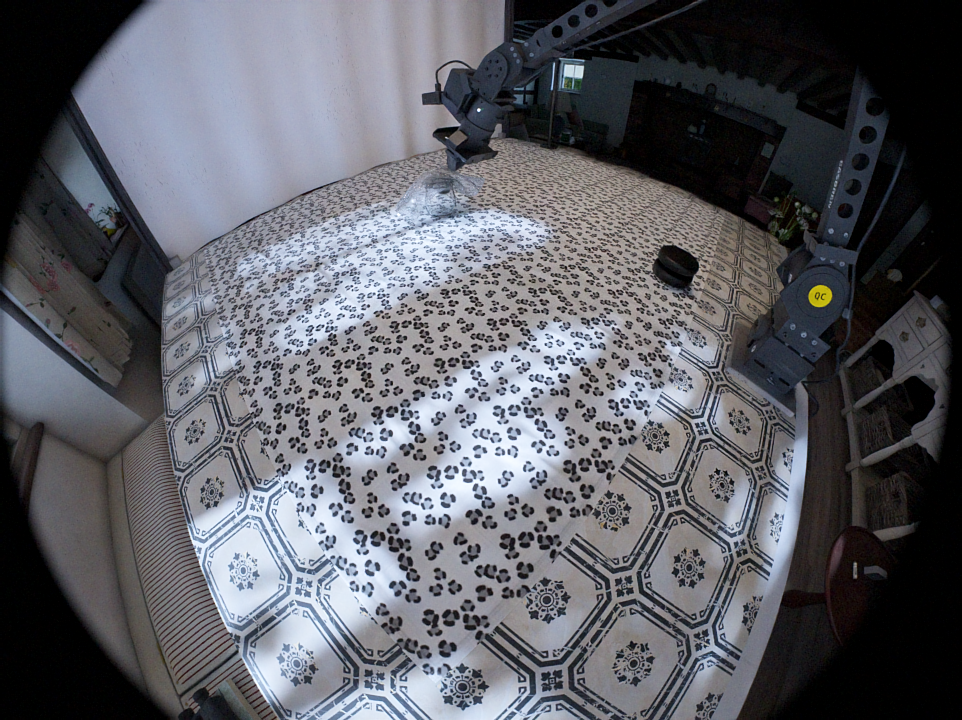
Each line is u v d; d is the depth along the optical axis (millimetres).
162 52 278
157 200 459
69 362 430
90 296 532
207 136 482
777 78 1870
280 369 343
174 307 449
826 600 286
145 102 319
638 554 205
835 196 155
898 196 1207
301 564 200
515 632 172
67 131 649
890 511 531
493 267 474
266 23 397
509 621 178
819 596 369
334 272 480
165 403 300
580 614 177
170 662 282
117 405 598
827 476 903
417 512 240
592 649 156
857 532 353
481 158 475
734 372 322
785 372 275
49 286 343
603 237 553
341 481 255
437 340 372
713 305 423
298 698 121
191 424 283
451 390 324
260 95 517
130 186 388
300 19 438
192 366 346
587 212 634
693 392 313
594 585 192
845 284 173
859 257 1861
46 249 332
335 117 702
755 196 2884
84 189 905
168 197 483
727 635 139
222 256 568
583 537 221
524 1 1679
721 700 104
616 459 267
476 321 393
